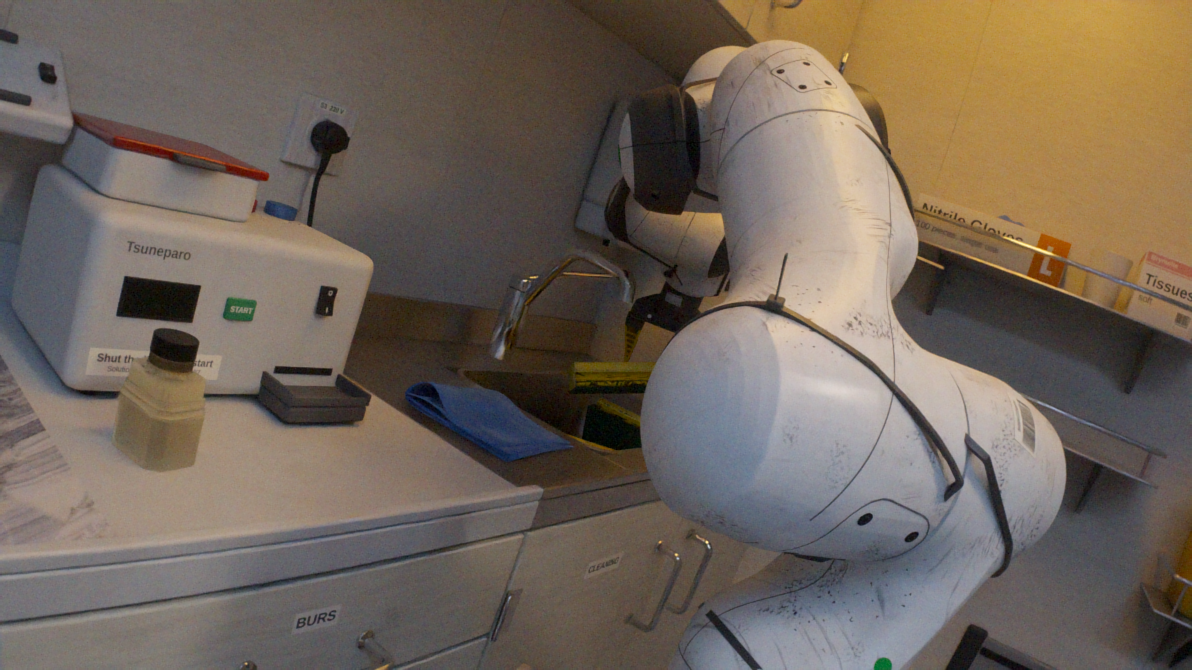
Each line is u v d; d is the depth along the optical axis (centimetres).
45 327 53.8
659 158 57.5
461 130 108.1
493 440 79.4
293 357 68.0
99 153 53.5
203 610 42.5
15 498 36.9
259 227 65.6
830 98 45.3
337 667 54.7
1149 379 100.9
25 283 57.5
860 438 29.7
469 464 72.3
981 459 32.2
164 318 56.0
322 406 66.5
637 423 120.6
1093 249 100.2
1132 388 100.1
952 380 34.2
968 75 118.6
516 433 84.3
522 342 133.9
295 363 68.4
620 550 88.2
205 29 73.0
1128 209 104.0
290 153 86.1
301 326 67.5
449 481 66.5
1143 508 99.6
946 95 120.5
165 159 56.0
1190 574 85.3
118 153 52.6
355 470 61.4
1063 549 105.7
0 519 34.5
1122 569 100.3
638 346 147.9
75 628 35.2
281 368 67.2
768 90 46.4
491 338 120.6
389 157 99.6
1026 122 113.2
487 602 68.8
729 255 44.9
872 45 127.6
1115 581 100.6
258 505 49.6
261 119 82.6
